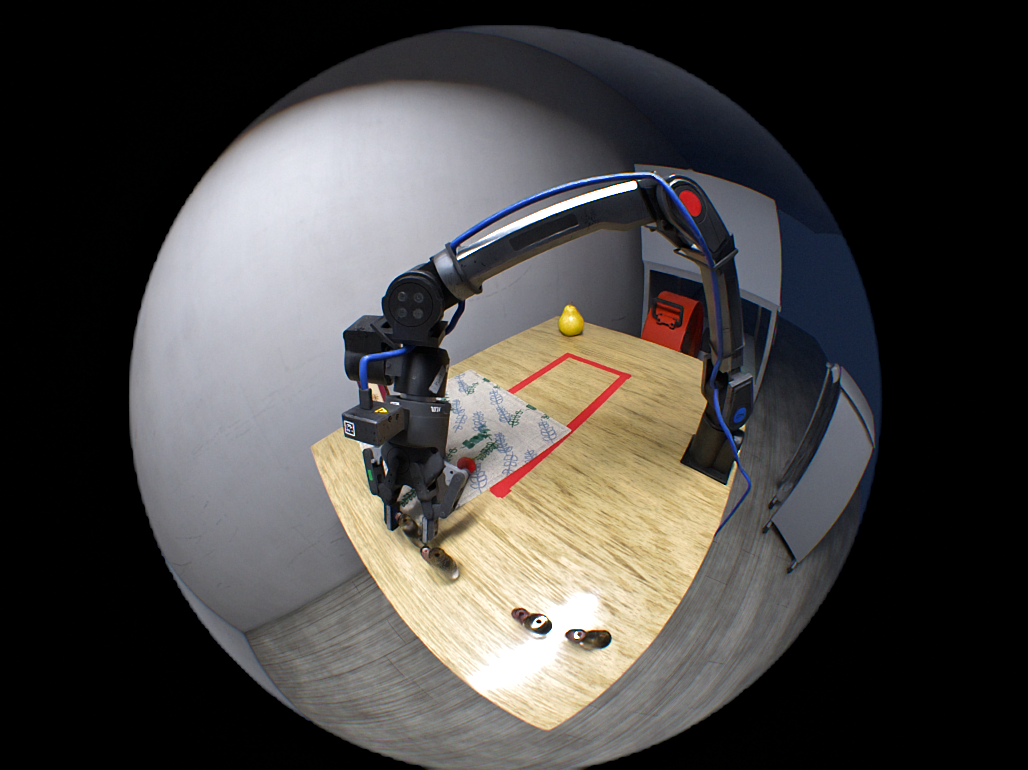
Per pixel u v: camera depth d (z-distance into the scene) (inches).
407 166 22.71
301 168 13.67
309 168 14.47
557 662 7.56
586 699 5.36
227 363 17.07
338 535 34.13
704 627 22.23
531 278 44.55
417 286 9.05
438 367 11.64
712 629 20.97
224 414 17.91
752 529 33.57
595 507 14.37
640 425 19.13
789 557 22.29
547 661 7.68
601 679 6.24
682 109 28.36
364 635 28.26
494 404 22.91
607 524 13.36
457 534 13.89
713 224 6.50
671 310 50.37
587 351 28.88
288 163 11.78
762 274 39.90
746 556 29.60
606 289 63.37
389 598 10.58
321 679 15.66
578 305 56.97
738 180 80.02
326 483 17.11
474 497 15.83
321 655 21.36
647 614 8.63
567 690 6.08
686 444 16.87
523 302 45.36
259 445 22.47
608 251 58.60
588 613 9.49
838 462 12.96
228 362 17.15
